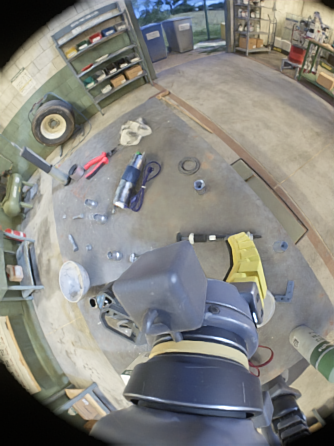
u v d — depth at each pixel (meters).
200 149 0.501
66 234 0.474
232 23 1.668
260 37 2.141
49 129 1.523
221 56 2.348
